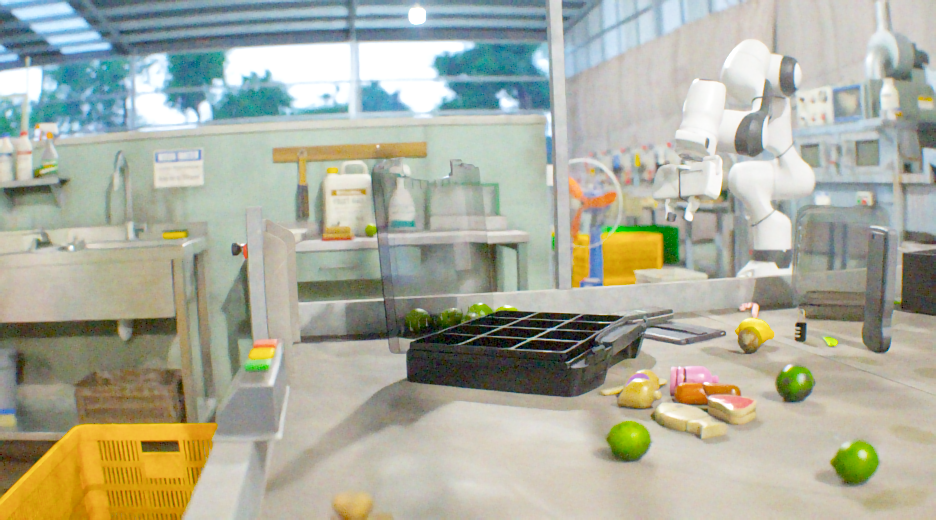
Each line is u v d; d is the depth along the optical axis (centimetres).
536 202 327.2
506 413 104.2
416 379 122.2
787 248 208.0
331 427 99.3
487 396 113.3
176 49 1331.7
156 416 262.0
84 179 293.1
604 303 174.7
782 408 97.8
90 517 159.4
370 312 165.7
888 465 72.7
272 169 307.1
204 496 57.1
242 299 309.0
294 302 153.9
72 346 297.0
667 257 645.0
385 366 134.6
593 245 401.0
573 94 1324.7
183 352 255.3
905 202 334.2
